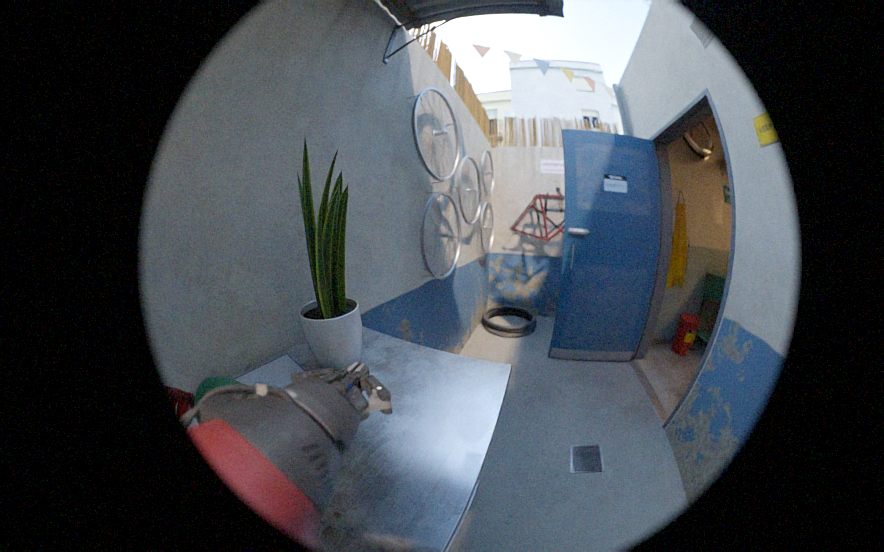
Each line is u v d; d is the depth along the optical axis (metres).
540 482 0.540
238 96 0.136
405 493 0.125
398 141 0.786
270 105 0.238
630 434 0.663
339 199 0.372
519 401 1.181
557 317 1.610
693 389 0.484
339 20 0.257
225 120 0.135
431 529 0.077
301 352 0.372
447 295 1.459
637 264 1.309
